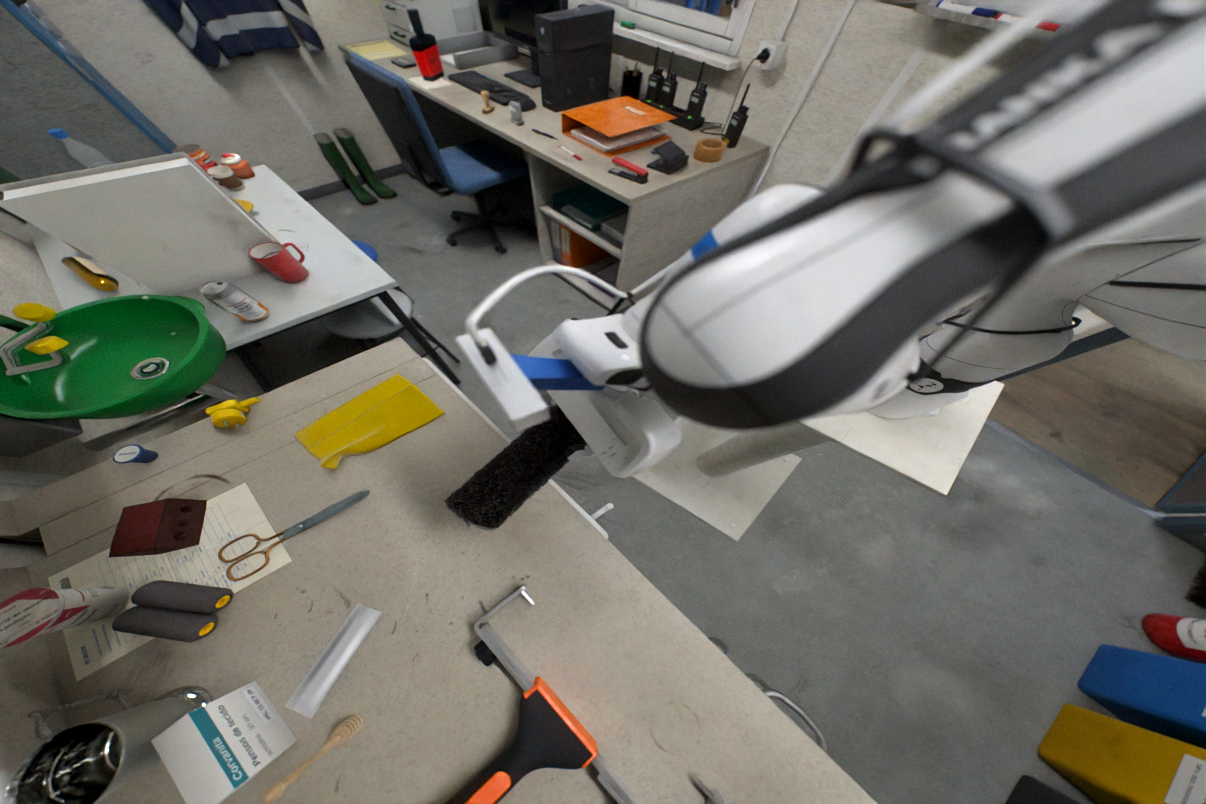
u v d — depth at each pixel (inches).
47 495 19.09
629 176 47.02
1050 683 42.76
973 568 49.12
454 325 69.92
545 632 16.36
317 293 35.44
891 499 53.84
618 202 59.46
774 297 4.37
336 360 65.10
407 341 67.66
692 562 48.86
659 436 11.24
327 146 79.40
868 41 39.26
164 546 16.44
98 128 39.35
